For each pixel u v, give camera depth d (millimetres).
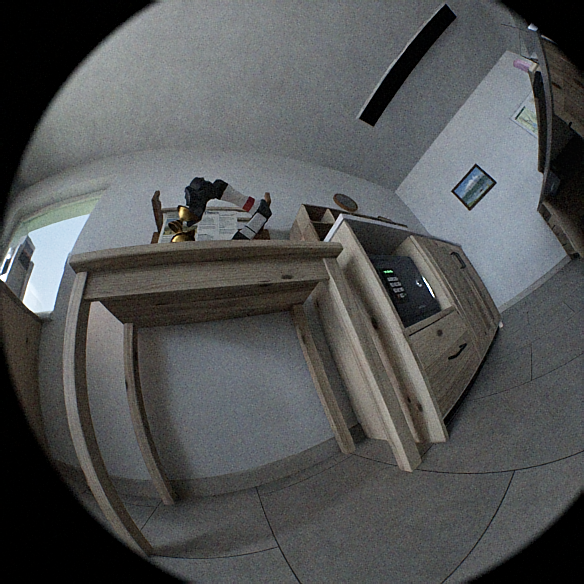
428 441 409
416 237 999
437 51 775
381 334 594
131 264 290
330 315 846
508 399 340
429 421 420
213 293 540
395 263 833
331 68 1074
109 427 220
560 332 357
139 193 797
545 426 127
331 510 232
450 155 2065
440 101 1525
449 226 2358
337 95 1395
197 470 338
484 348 733
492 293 1889
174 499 182
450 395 463
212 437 451
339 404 742
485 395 470
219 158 1402
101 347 362
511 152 1254
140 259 297
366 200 2154
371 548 84
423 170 2536
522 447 137
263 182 1438
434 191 2460
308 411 672
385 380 439
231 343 696
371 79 1246
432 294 762
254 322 794
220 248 399
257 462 463
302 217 1008
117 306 357
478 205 1910
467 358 611
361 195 2182
